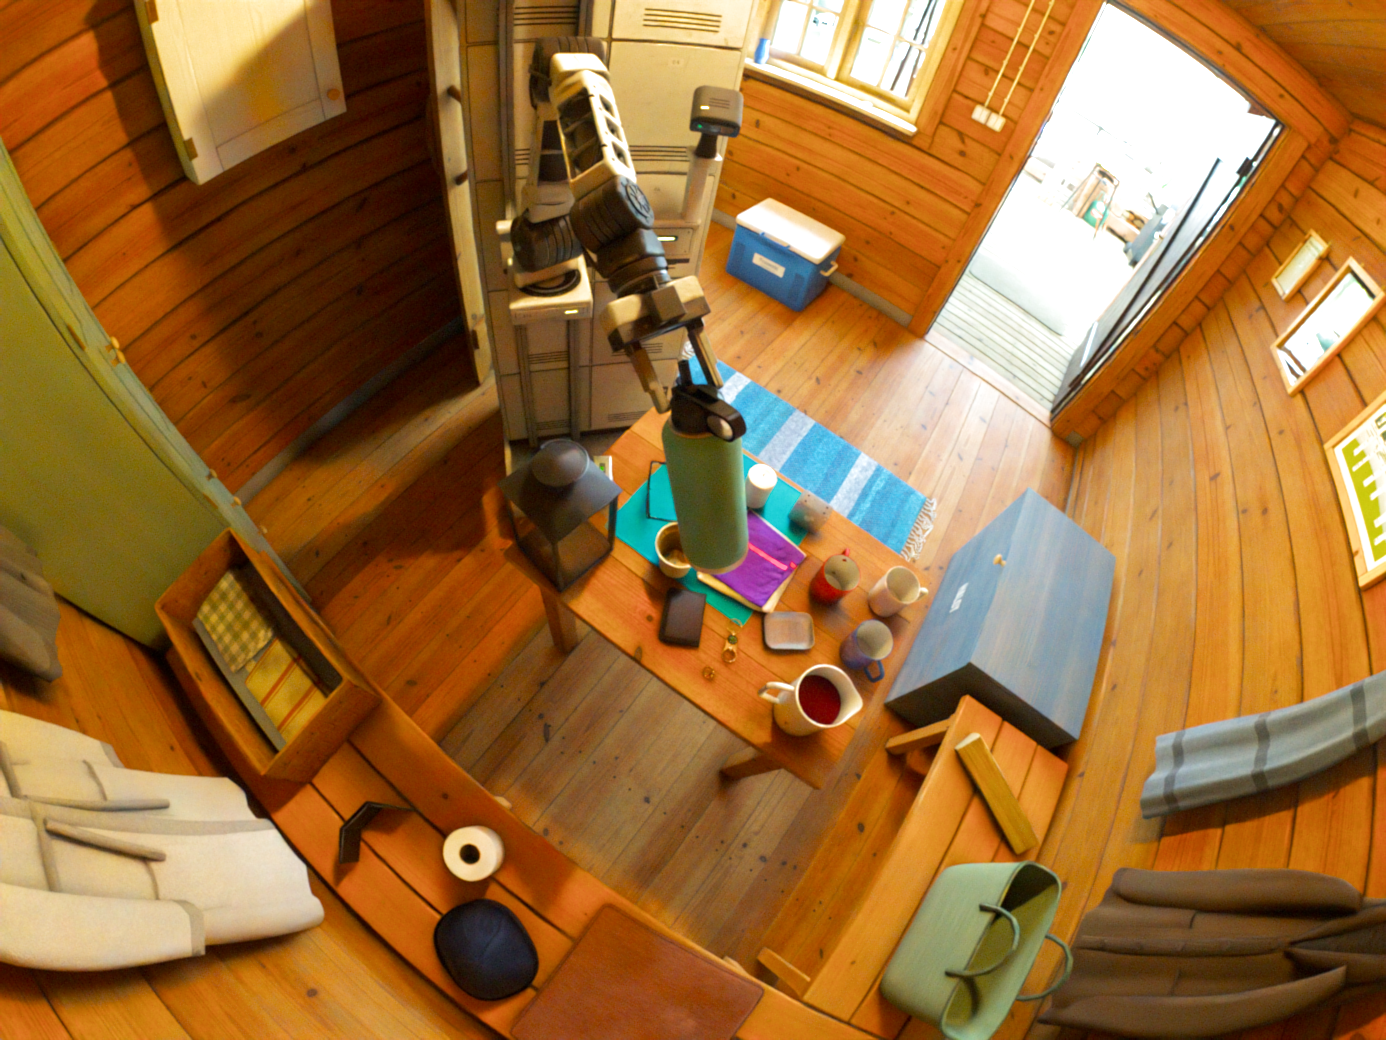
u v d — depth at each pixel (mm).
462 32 689
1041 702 1221
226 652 915
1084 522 2008
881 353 2567
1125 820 875
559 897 911
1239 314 1351
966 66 1617
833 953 913
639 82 870
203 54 606
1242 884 435
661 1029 770
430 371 2081
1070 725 1196
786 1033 806
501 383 1508
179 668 951
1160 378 1874
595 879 944
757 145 2456
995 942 823
